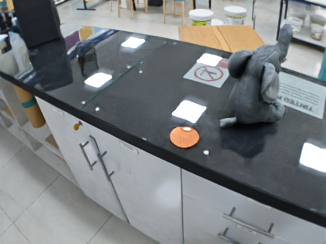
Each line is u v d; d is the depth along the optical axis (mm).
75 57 1167
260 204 617
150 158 797
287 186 560
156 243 1462
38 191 1799
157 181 870
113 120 795
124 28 4100
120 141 840
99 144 962
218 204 739
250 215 679
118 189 1162
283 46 633
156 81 938
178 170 746
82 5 5768
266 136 691
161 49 1134
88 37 1344
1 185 1845
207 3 4905
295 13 3294
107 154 976
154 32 3838
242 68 670
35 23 1265
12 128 2234
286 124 718
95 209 1671
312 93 820
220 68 974
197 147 685
